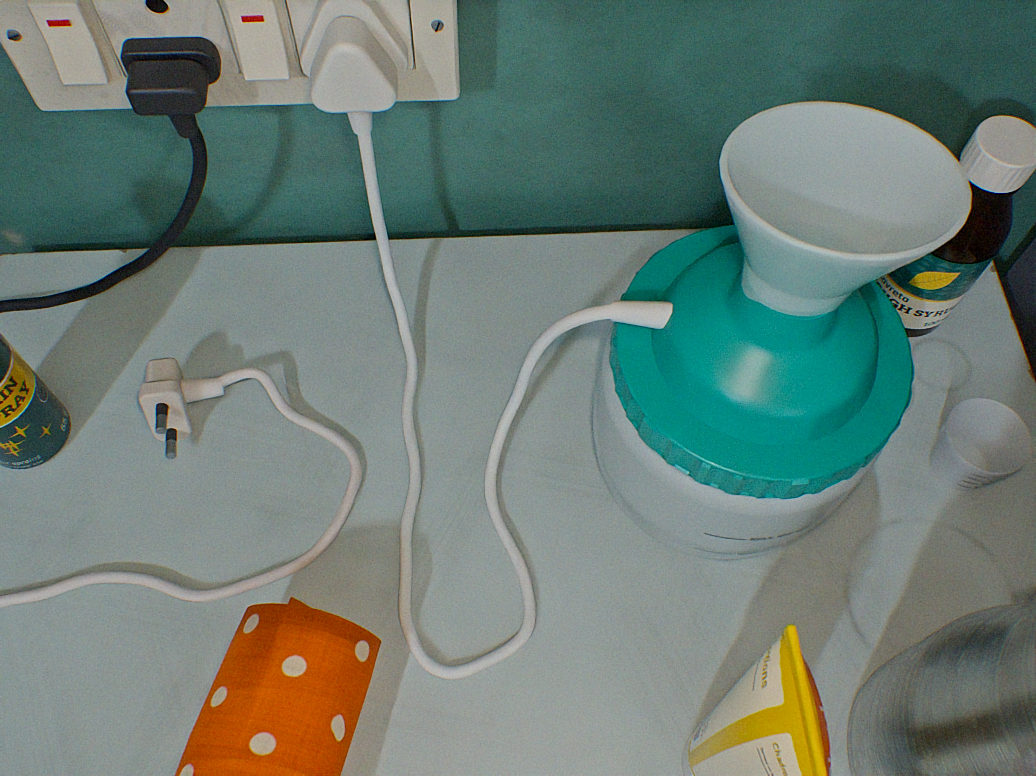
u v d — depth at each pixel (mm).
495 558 444
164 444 465
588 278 518
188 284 509
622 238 531
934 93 477
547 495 459
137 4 359
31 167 480
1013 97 484
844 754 409
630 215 547
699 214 551
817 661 427
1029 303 561
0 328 493
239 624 393
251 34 370
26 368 422
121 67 388
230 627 425
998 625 324
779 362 351
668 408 368
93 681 413
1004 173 404
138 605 429
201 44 372
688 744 392
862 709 397
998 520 460
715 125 487
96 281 480
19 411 420
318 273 514
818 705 301
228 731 356
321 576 437
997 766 303
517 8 415
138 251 517
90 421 470
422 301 508
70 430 464
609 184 522
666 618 433
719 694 419
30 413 427
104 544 441
